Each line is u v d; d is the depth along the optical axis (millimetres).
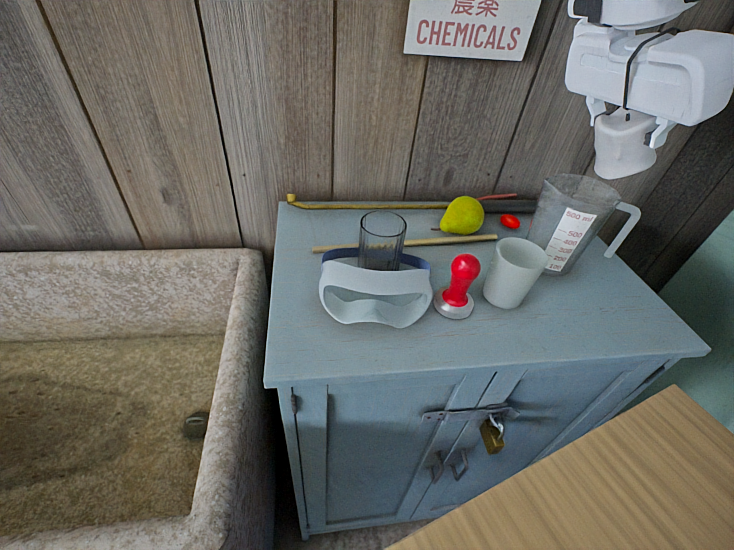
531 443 735
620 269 628
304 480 685
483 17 535
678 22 591
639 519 359
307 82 582
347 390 477
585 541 341
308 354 446
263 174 679
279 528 1019
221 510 412
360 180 711
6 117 558
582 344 494
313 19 526
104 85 548
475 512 352
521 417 637
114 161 627
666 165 783
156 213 705
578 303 555
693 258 932
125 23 502
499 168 737
